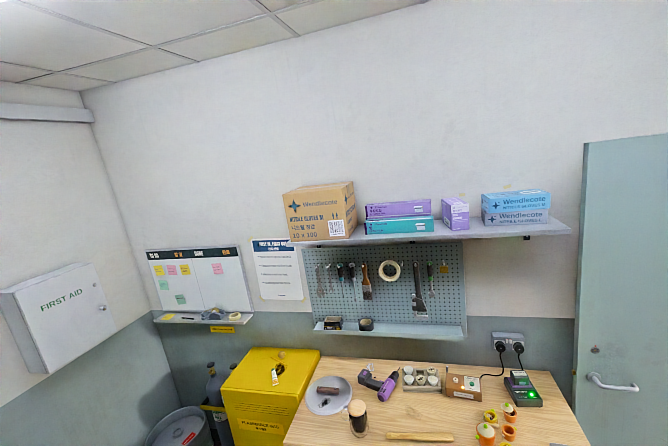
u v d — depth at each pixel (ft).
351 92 4.955
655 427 4.560
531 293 5.085
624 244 4.021
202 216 6.388
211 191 6.163
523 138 4.513
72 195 6.068
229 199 6.106
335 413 5.101
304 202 4.799
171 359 7.839
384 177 5.189
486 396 5.025
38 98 5.674
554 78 4.232
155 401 7.510
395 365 5.968
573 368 4.745
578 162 4.422
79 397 5.974
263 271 6.363
